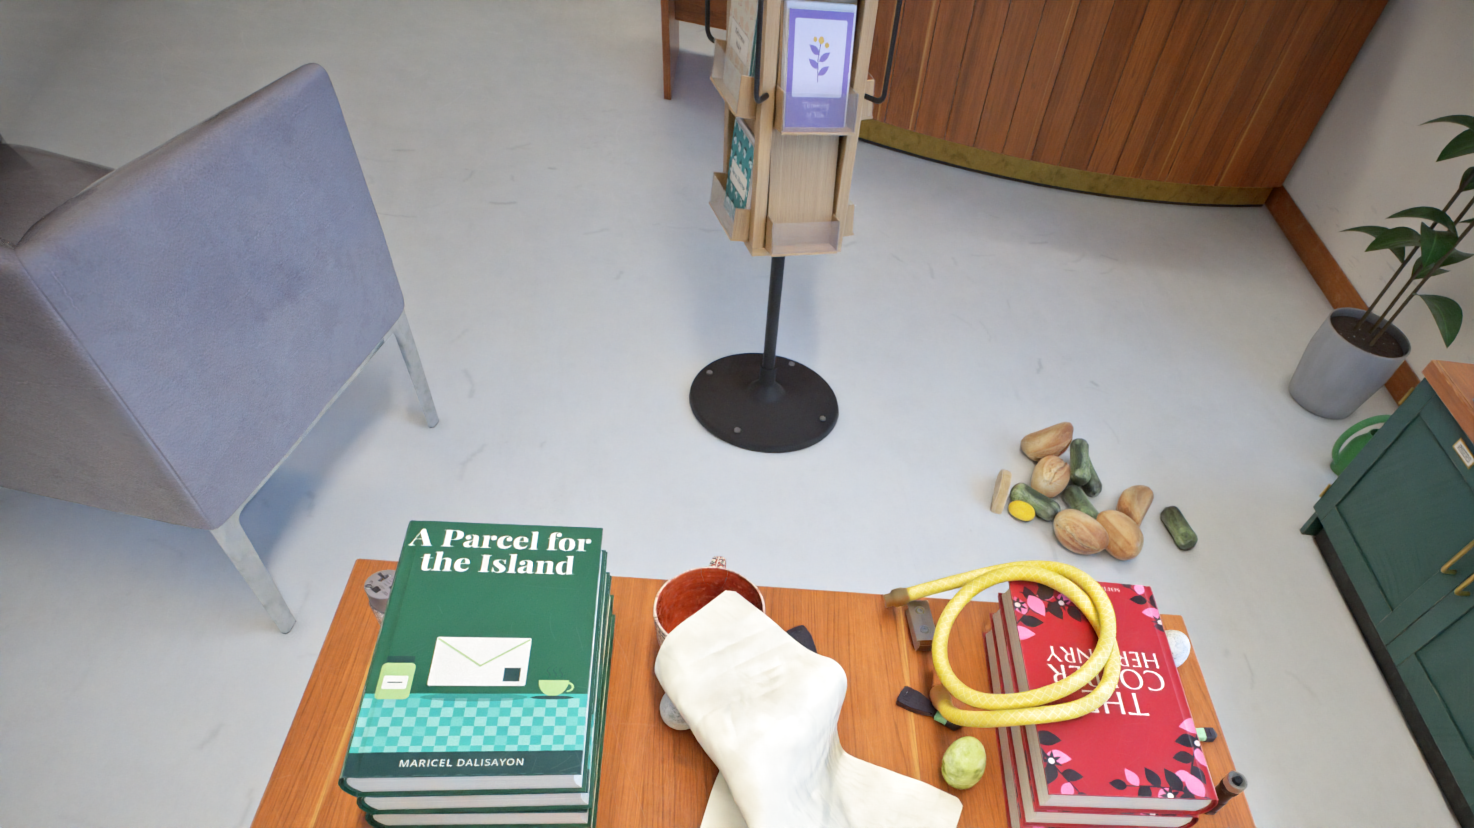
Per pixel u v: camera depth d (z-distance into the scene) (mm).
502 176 2627
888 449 2205
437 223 2420
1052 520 2137
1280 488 2426
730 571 764
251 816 1375
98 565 1590
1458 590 1753
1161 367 2689
